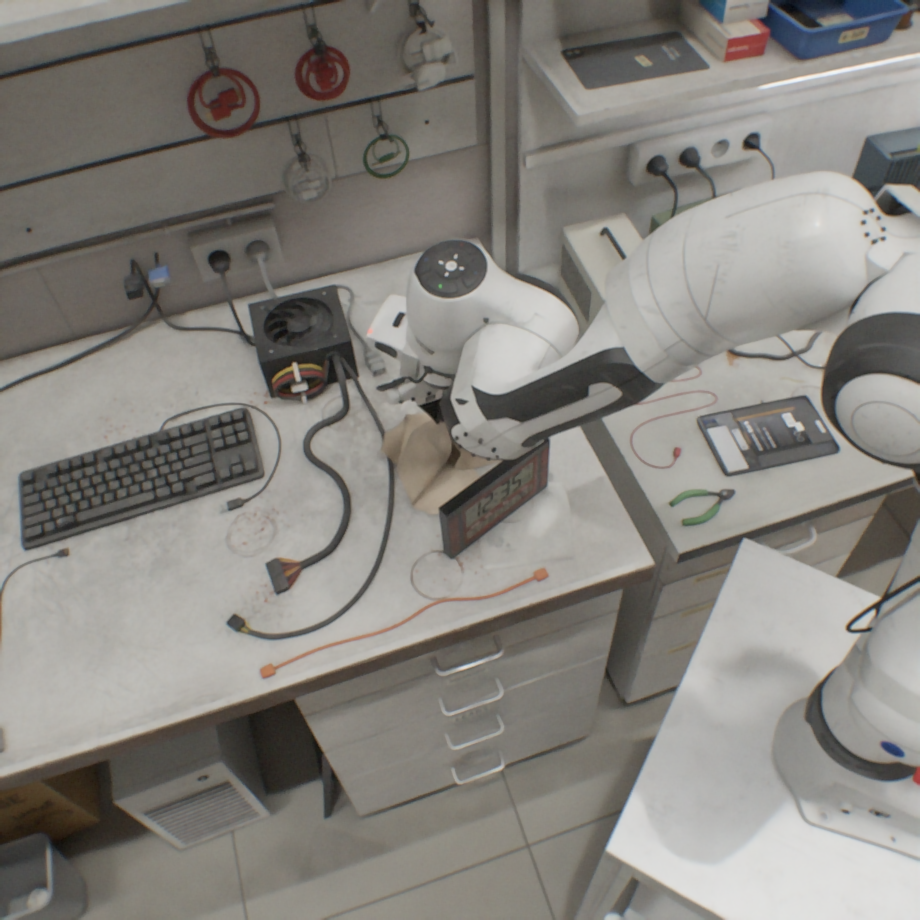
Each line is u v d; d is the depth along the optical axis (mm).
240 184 1313
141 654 1079
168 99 1176
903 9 1195
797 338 1495
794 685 1034
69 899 1580
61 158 1188
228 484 1228
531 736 1649
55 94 1117
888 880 891
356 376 1294
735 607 1104
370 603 1105
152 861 1733
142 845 1754
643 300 619
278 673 1053
